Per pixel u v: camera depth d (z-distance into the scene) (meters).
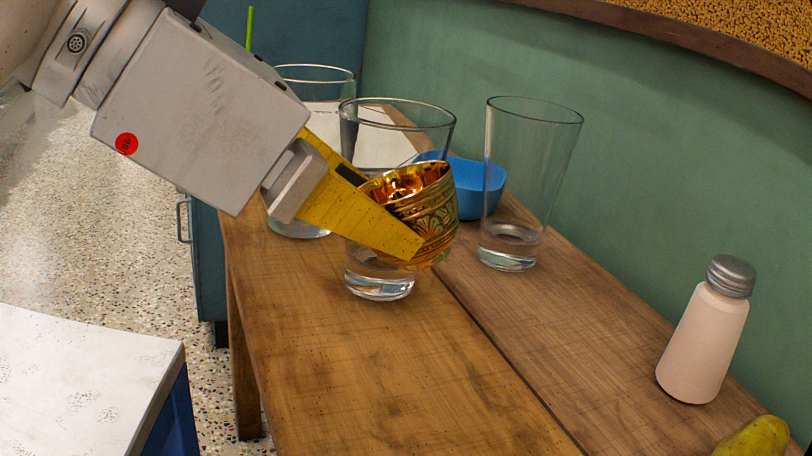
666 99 0.495
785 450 0.266
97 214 2.119
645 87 0.520
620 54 0.547
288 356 0.388
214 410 1.282
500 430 0.343
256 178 0.242
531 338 0.439
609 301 0.502
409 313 0.455
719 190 0.444
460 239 0.587
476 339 0.432
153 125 0.215
